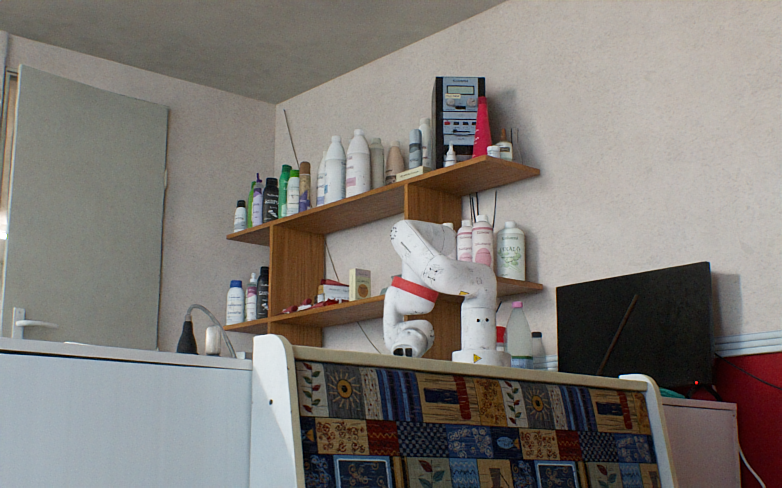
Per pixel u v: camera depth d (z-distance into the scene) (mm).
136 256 4275
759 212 2952
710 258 3050
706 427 2784
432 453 2027
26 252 3925
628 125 3336
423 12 3918
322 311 3953
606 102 3415
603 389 2426
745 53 3053
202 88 4645
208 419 1867
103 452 1737
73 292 4046
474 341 2502
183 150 4538
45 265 3974
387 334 2737
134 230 4284
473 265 2529
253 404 1916
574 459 2274
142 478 1773
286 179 4306
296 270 4319
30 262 3931
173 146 4510
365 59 4354
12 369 1664
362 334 4192
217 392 1887
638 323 3067
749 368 2913
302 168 4202
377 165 4032
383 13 3928
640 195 3266
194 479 1833
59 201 4052
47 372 1698
